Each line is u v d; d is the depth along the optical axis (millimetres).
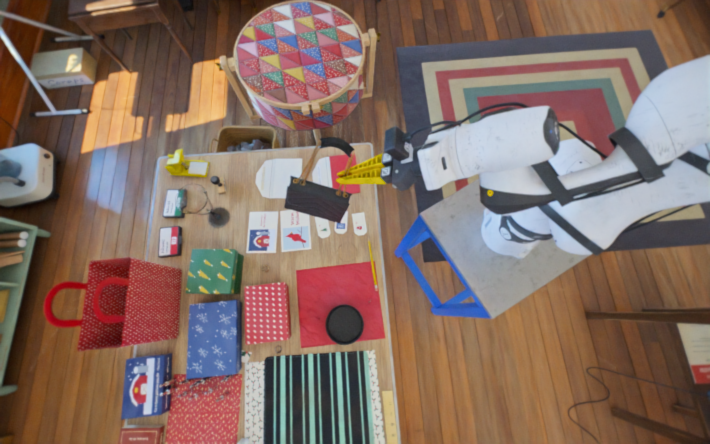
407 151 508
